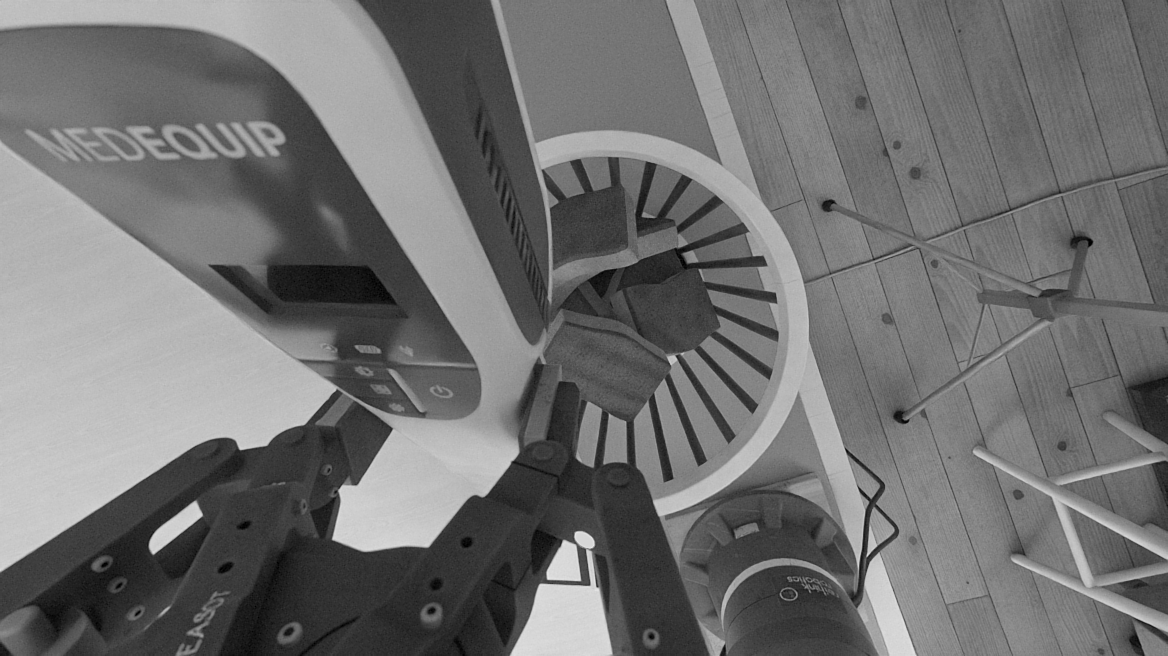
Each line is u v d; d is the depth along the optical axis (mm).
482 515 96
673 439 618
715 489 313
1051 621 1403
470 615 85
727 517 594
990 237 1321
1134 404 1322
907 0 1286
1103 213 1289
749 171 581
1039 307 969
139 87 55
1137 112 1260
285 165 63
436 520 658
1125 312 817
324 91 53
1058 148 1285
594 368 387
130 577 102
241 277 91
